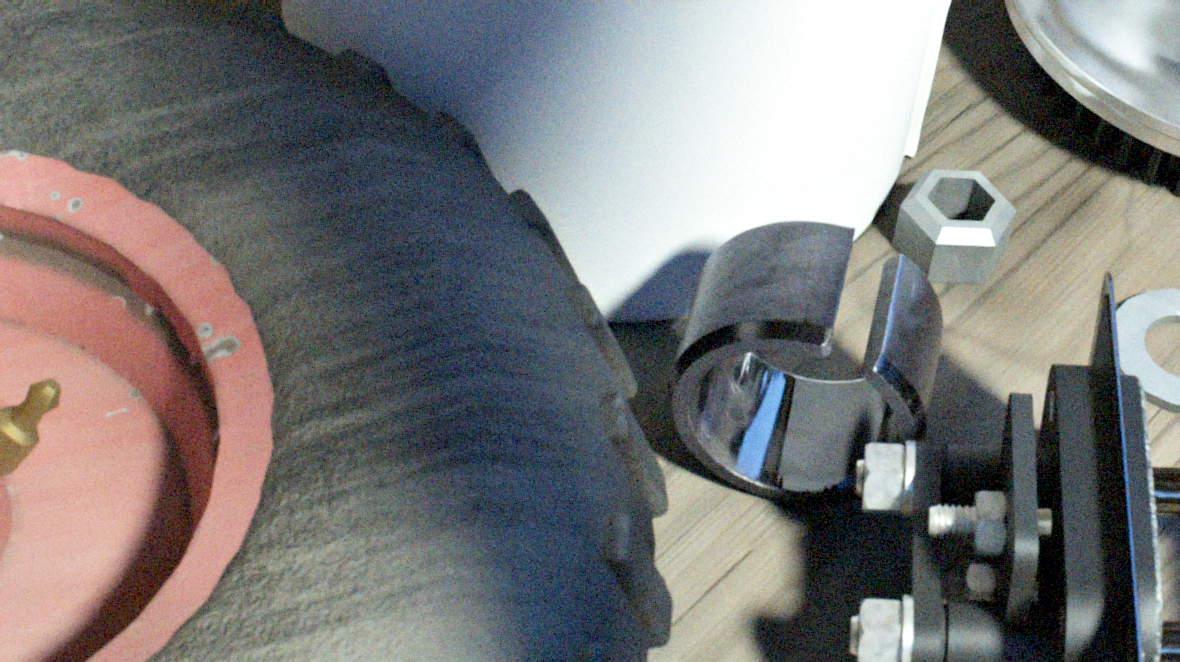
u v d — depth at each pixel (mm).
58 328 356
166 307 343
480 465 312
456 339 331
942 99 527
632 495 338
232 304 337
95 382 350
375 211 350
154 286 343
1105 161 520
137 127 356
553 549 311
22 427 312
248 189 350
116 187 350
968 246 469
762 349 388
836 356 452
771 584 401
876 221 487
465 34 395
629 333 444
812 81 422
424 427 317
